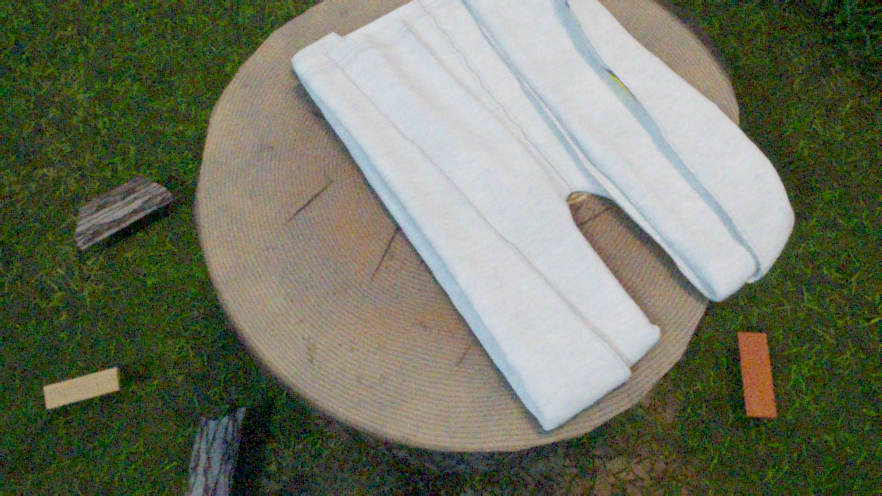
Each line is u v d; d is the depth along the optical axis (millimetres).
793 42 1014
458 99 557
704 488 780
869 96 974
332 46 581
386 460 803
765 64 1000
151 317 880
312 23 609
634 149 533
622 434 806
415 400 477
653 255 513
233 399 836
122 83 1024
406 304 505
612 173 521
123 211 897
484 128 545
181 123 993
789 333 846
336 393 481
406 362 488
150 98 1012
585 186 531
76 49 1052
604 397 474
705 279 488
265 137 564
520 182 520
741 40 1018
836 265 878
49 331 877
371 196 540
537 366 458
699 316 494
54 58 1046
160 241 921
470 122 549
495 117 558
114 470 808
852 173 928
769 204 505
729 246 494
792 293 866
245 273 518
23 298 896
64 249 921
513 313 475
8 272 911
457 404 475
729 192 505
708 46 585
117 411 835
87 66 1038
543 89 551
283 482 797
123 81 1025
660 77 544
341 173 549
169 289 894
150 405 836
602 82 558
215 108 577
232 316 505
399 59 575
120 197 905
